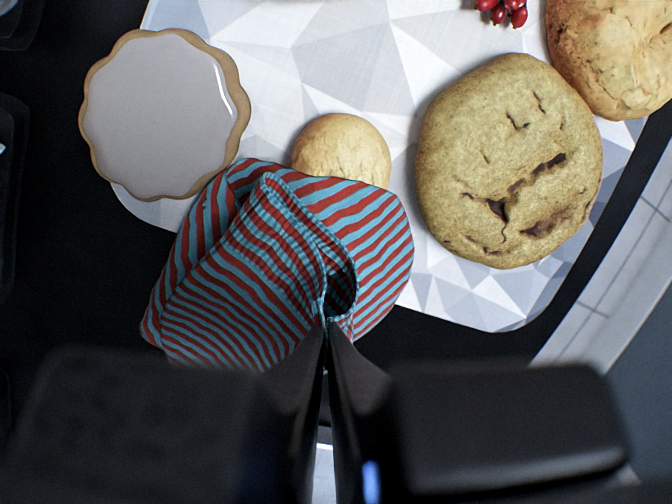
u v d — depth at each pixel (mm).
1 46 139
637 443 1080
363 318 189
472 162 155
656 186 1181
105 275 190
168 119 149
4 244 178
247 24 146
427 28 151
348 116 155
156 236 184
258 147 168
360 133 154
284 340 167
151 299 186
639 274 1321
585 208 173
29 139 158
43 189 169
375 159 157
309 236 143
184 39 138
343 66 156
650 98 143
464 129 150
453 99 149
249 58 152
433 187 162
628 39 127
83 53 146
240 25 146
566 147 156
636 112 151
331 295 166
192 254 176
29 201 170
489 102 146
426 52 155
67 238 180
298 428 64
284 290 157
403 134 169
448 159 155
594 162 156
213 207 164
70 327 202
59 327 202
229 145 157
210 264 158
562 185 160
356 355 104
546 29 149
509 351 228
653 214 1226
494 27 151
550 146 153
